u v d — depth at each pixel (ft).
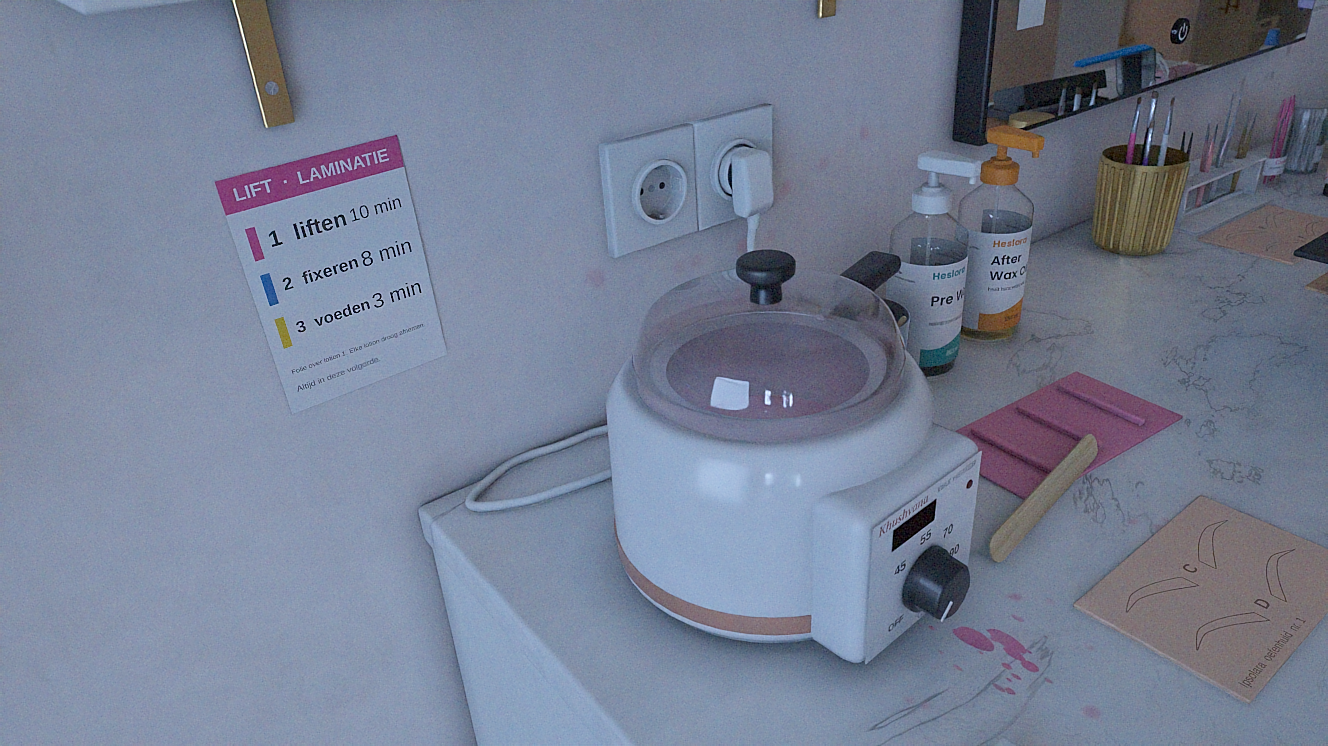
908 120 2.697
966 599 1.776
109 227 1.587
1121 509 1.981
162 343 1.704
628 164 2.136
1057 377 2.475
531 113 1.981
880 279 1.975
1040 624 1.708
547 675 1.766
